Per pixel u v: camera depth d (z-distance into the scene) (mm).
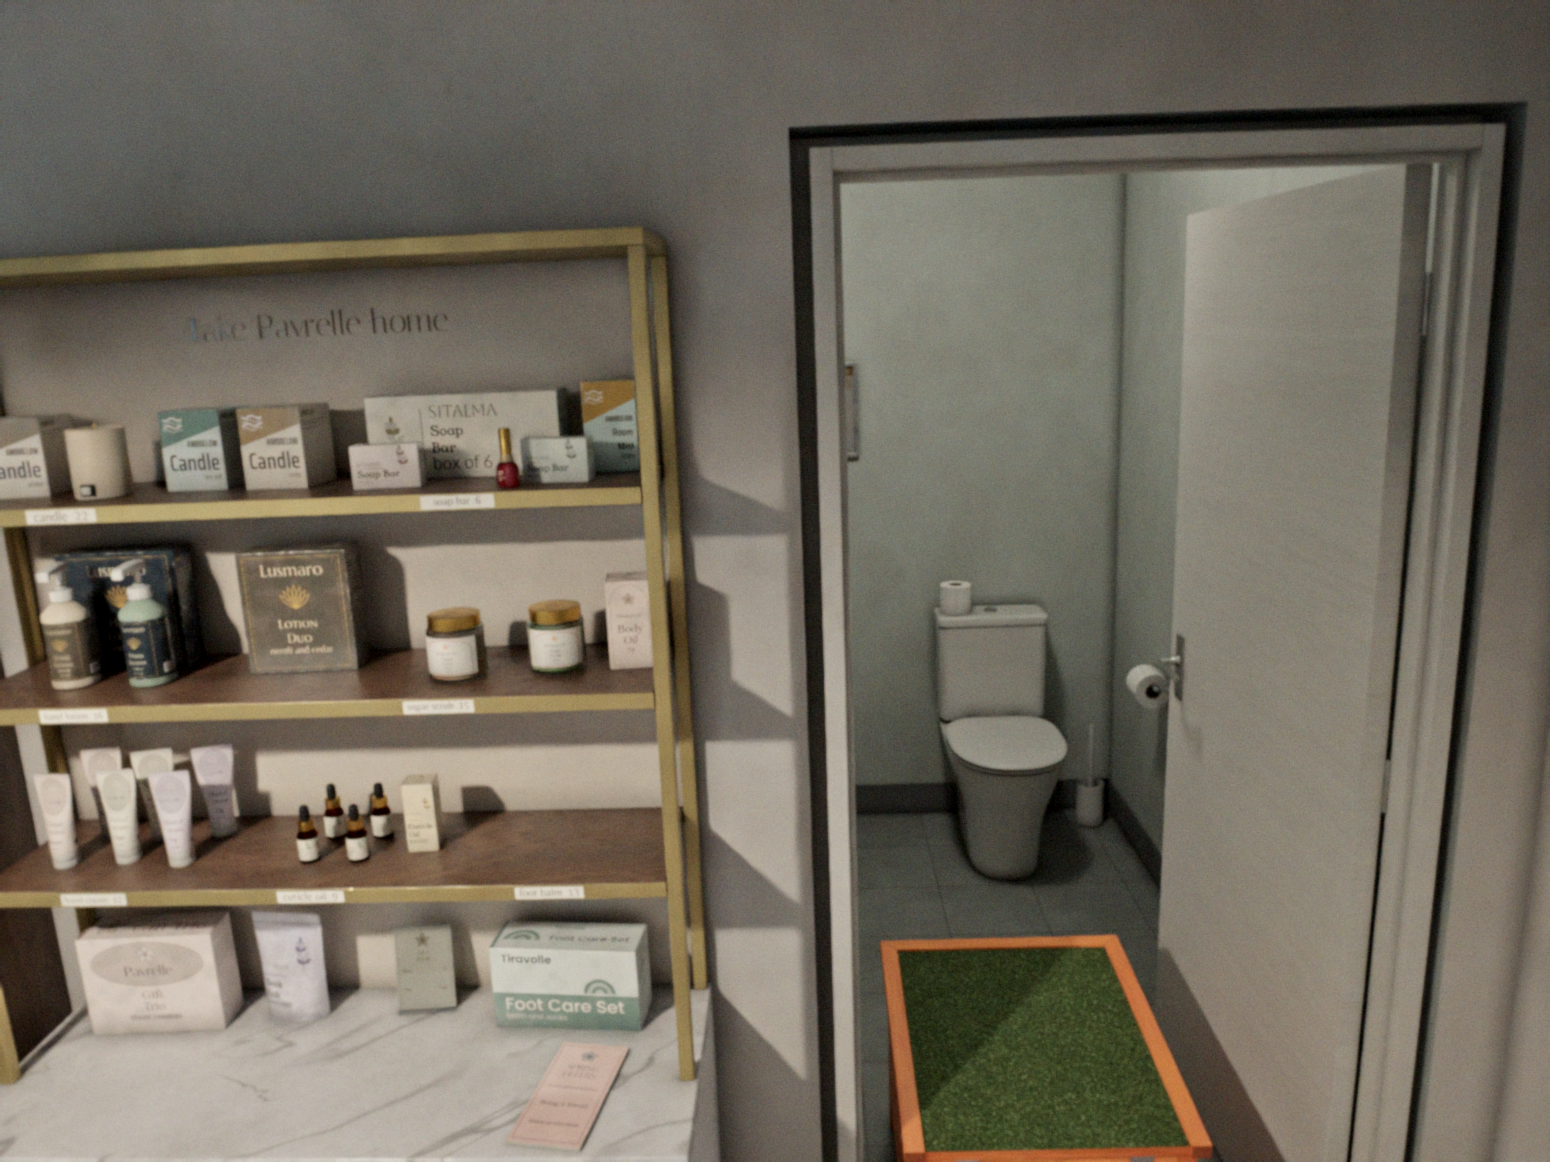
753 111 1514
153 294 1580
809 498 1733
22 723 1464
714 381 1593
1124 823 4013
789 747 1709
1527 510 1604
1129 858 3847
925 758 4229
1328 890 1930
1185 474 2524
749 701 1695
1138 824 3840
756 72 1503
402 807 1741
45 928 1784
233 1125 1497
